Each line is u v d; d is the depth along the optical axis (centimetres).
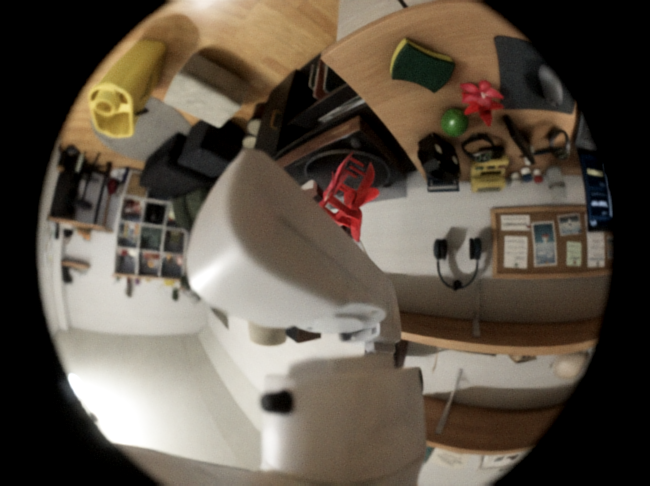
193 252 6.6
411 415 5.3
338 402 5.4
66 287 86.5
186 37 38.3
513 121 21.4
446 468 33.1
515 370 33.5
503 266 43.8
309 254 9.4
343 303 7.7
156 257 195.5
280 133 66.1
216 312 253.9
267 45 59.0
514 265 41.0
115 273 148.8
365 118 43.5
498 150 31.3
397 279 71.6
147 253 185.5
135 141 110.6
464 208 55.7
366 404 5.3
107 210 153.8
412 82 22.8
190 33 36.9
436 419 39.2
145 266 205.1
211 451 64.7
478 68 14.6
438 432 32.7
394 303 17.9
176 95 59.1
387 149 51.4
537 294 34.3
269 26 47.2
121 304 169.4
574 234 23.9
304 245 9.4
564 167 22.2
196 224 7.6
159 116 92.1
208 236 5.9
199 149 100.1
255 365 144.7
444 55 15.2
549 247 31.9
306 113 60.0
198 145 98.8
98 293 139.4
